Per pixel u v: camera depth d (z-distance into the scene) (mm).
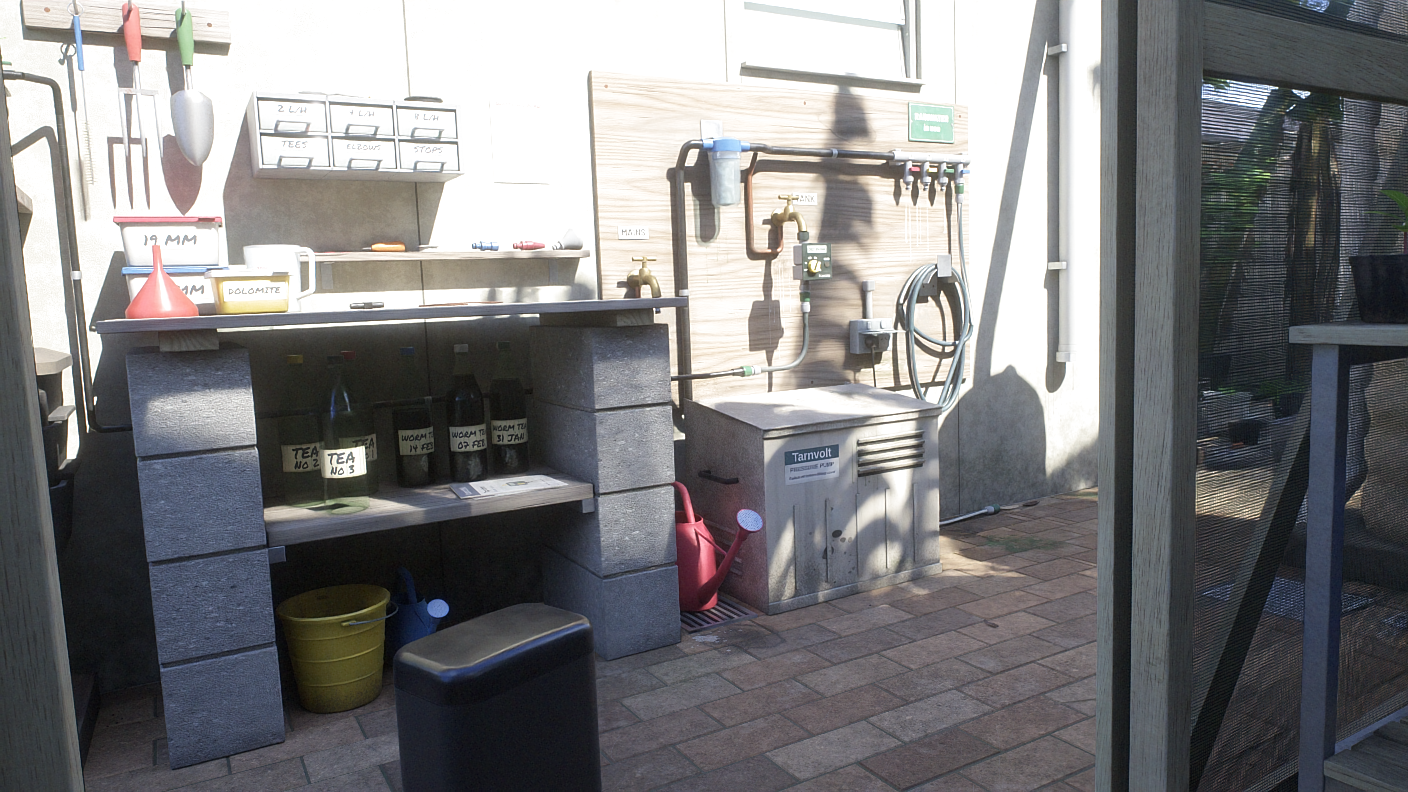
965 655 2027
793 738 1683
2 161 462
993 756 1594
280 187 2101
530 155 2386
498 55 2328
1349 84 1124
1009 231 3282
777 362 2799
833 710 1788
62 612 518
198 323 1575
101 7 1890
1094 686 1846
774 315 2781
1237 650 1136
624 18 2491
